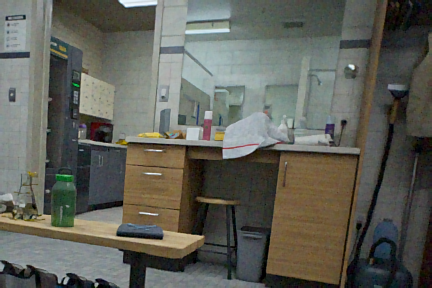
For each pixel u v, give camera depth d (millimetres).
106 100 6523
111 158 6115
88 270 2813
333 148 2398
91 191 5700
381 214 2822
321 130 2906
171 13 3214
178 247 1404
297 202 2522
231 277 2829
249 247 2781
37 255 3126
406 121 2496
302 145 2459
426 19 2616
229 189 3189
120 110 6776
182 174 2775
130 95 6684
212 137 2852
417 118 2444
